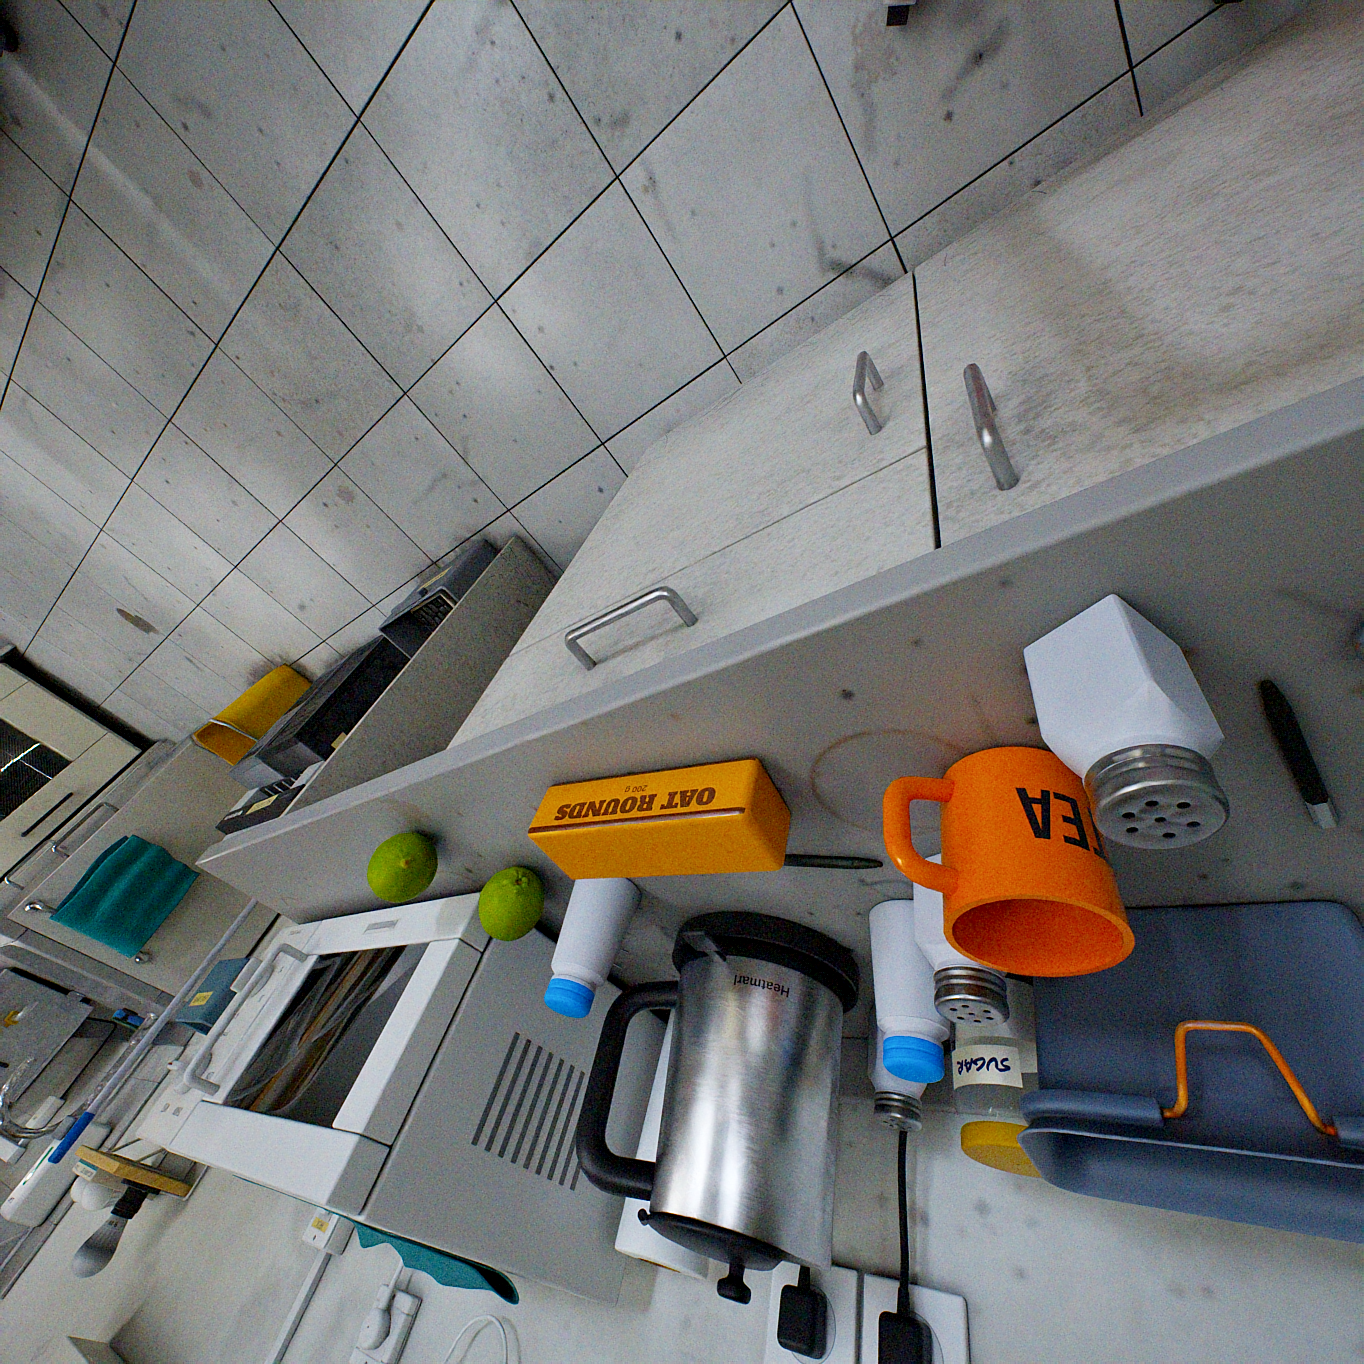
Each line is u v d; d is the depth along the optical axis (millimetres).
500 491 1388
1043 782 317
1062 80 775
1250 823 338
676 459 914
